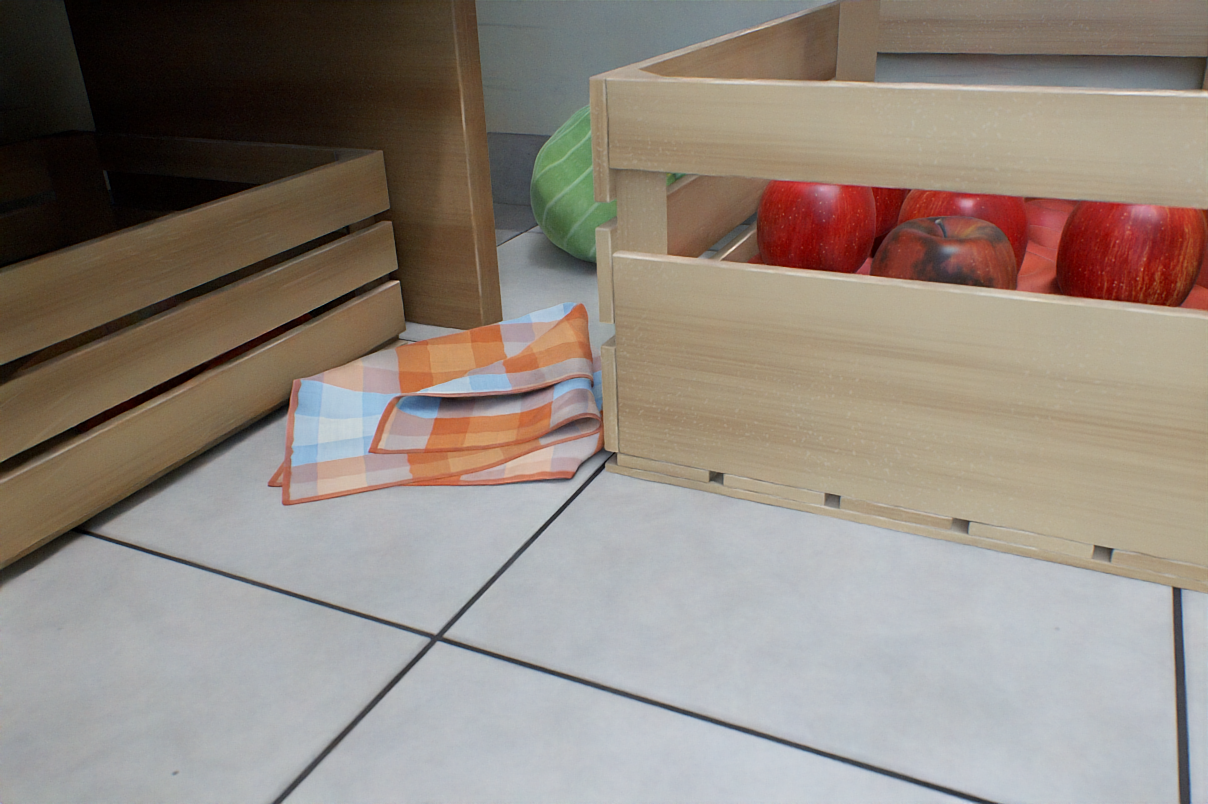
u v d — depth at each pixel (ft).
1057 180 1.376
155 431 1.870
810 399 1.674
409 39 2.349
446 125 2.401
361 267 2.327
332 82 2.494
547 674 1.413
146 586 1.642
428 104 2.399
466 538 1.735
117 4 2.696
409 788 1.233
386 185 2.361
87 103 3.001
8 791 1.253
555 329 2.406
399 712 1.354
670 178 2.814
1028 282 2.070
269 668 1.445
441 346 2.415
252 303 2.038
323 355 2.257
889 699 1.341
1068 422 1.504
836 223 2.015
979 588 1.553
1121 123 1.315
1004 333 1.491
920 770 1.228
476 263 2.529
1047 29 2.710
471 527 1.766
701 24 3.252
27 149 2.622
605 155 1.656
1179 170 1.308
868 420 1.644
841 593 1.555
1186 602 1.503
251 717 1.356
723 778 1.229
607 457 1.987
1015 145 1.381
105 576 1.672
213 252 1.926
